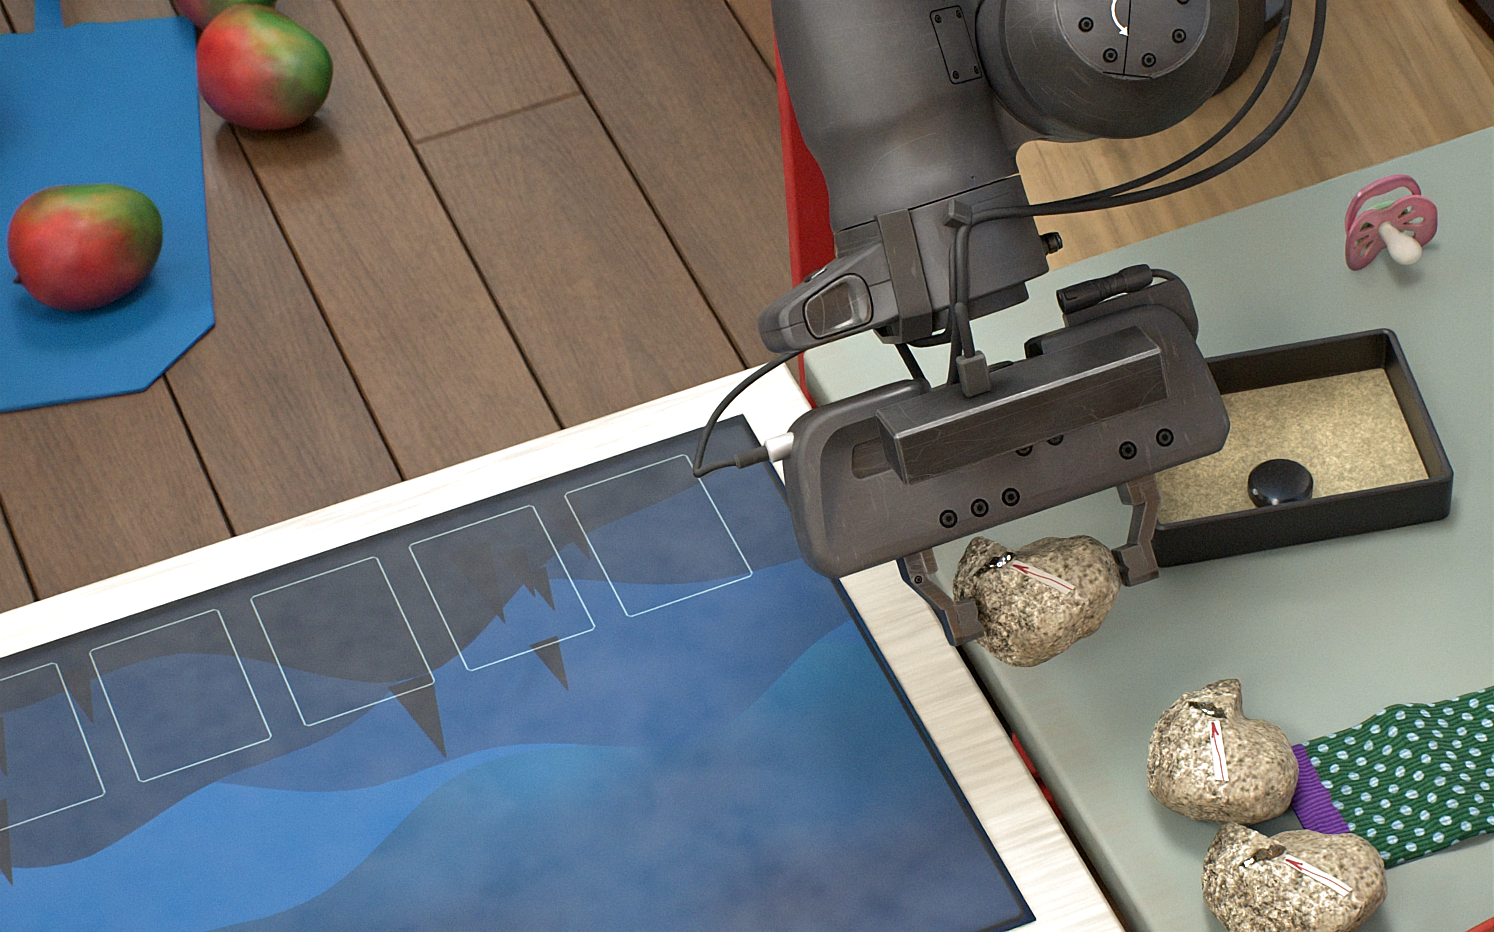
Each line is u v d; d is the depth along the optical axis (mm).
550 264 3220
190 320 3193
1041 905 1812
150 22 3454
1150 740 1843
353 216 3275
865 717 1893
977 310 1776
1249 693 1891
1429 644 1904
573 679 1922
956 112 1766
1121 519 1973
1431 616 1917
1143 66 1684
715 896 1825
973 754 1876
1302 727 1874
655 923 1817
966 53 1774
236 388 3145
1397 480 1972
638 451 2025
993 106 1787
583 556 1977
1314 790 1842
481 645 1941
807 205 2691
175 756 1904
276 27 3305
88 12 3482
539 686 1920
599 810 1865
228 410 3128
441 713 1912
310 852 1858
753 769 1876
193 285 3223
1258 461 1987
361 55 3418
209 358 3170
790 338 1764
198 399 3139
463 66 3398
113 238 3152
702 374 3122
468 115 3353
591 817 1862
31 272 3152
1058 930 1802
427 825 1865
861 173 1771
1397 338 2007
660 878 1834
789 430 1812
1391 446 1988
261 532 2005
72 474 3091
